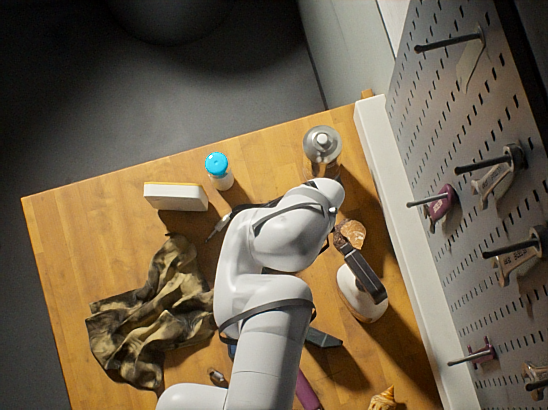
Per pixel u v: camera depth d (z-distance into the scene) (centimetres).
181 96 280.9
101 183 184.5
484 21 91.0
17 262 273.9
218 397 131.2
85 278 181.4
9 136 280.4
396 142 160.9
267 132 185.3
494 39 89.5
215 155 171.1
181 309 179.2
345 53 204.6
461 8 104.4
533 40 84.3
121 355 178.1
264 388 122.4
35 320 270.8
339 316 178.7
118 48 284.1
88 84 282.4
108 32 285.0
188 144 278.3
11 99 282.3
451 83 110.9
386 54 156.9
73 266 181.9
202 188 172.4
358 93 202.3
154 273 179.0
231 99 280.3
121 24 281.5
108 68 283.1
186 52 283.2
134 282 181.0
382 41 157.2
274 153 184.5
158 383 176.6
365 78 186.7
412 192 159.3
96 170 277.8
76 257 182.2
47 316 270.9
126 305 180.0
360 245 176.6
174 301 179.3
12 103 282.1
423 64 122.9
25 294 272.2
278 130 185.3
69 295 181.0
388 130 165.0
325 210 135.9
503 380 129.6
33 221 183.6
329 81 249.2
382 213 181.8
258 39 283.2
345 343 177.8
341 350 177.6
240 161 184.4
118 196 184.0
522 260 96.2
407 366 176.8
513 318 113.6
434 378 166.0
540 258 94.8
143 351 176.3
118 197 183.9
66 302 180.7
